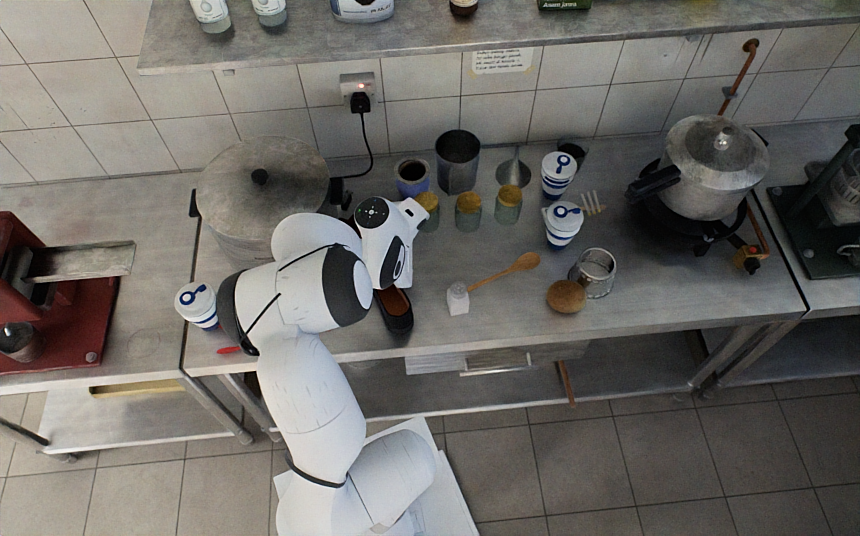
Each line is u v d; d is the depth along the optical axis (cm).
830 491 200.5
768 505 198.4
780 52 156.1
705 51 153.4
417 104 159.4
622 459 206.5
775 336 168.2
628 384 199.6
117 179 170.4
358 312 79.9
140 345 143.7
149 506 200.1
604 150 174.2
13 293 126.5
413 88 154.5
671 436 210.4
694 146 140.2
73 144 159.5
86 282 151.3
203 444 210.6
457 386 199.8
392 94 155.6
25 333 142.8
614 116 170.5
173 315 147.8
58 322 145.6
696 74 159.9
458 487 201.0
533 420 213.8
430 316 146.9
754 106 172.5
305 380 76.0
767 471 204.0
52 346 142.3
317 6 121.4
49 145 159.0
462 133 160.9
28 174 167.4
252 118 157.9
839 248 150.2
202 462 207.4
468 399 197.5
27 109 148.1
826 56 158.8
